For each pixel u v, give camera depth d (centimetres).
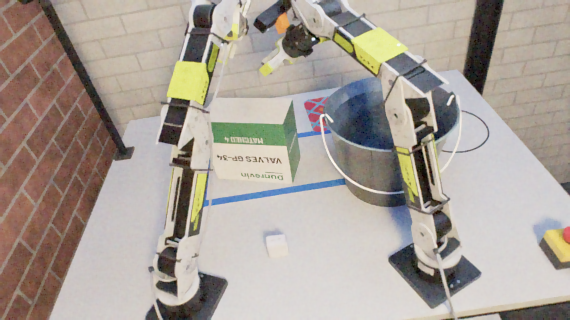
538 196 95.1
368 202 100.6
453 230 77.0
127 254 99.7
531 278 79.4
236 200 109.1
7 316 91.1
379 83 104.6
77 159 132.1
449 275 81.0
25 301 97.8
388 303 79.9
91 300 90.6
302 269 89.1
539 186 97.4
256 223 101.6
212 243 98.6
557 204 92.4
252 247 95.9
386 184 91.6
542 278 79.0
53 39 127.8
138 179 122.4
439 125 97.0
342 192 105.7
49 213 112.9
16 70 107.5
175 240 81.1
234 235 99.6
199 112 72.4
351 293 82.8
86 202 133.7
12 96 104.4
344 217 99.0
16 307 94.4
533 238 86.4
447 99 93.4
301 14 74.2
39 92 116.5
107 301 89.8
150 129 143.7
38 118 114.3
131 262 97.6
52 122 120.9
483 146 111.5
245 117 101.0
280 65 88.0
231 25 76.7
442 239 79.6
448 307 77.4
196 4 75.5
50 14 99.7
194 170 74.6
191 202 76.4
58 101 125.8
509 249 85.2
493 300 77.1
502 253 84.7
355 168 92.5
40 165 112.1
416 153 73.3
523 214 91.7
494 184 100.1
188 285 79.3
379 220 96.7
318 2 72.3
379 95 106.1
